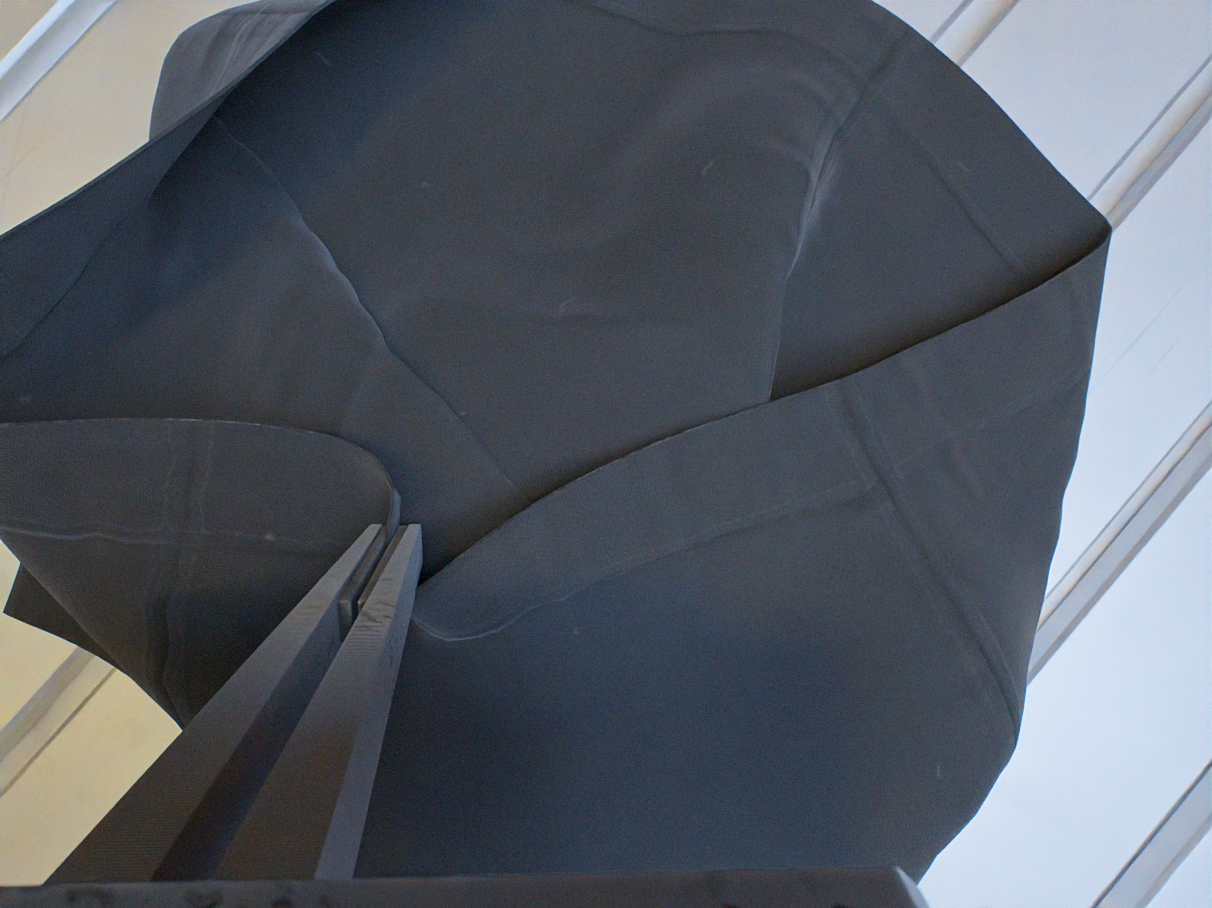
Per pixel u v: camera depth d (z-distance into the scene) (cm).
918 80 21.3
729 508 17.7
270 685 9.9
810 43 20.4
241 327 19.7
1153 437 21.3
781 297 18.0
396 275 19.9
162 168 16.3
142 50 21.3
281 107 21.2
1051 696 21.0
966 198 21.4
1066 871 20.8
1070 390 19.9
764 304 17.8
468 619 15.9
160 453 14.8
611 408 17.5
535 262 19.7
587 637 17.3
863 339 21.2
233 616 15.4
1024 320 19.5
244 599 15.5
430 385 18.0
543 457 17.3
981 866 20.7
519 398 17.6
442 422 17.1
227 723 9.2
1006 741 16.4
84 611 16.1
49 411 17.6
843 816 16.0
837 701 16.9
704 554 17.7
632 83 21.3
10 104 22.2
